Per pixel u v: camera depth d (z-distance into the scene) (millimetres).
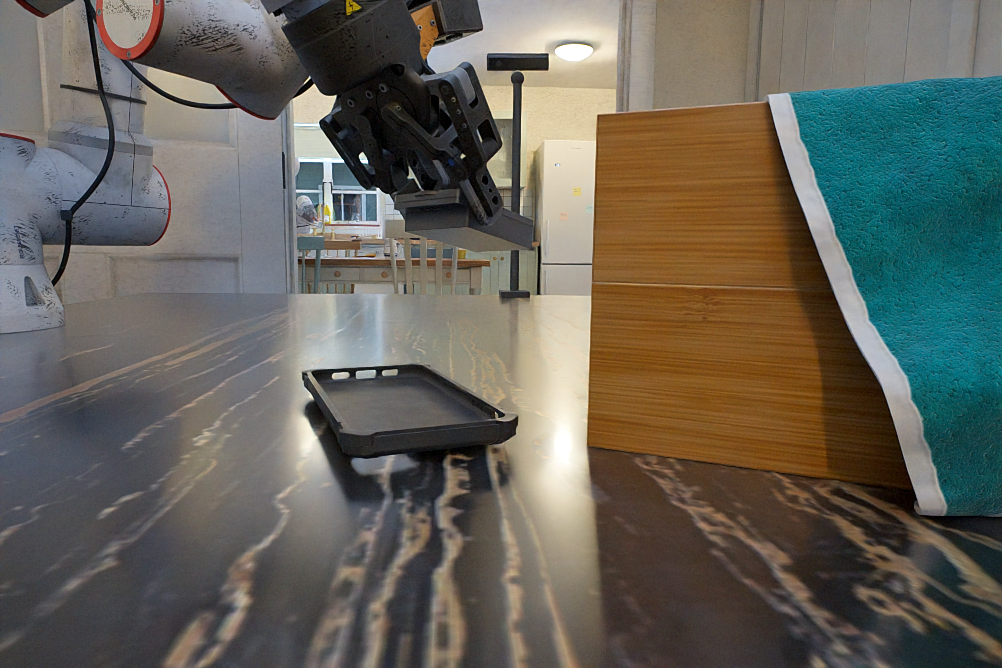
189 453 297
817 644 157
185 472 272
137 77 732
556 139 6658
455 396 385
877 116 245
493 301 1214
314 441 318
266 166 1661
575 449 310
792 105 258
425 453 301
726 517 233
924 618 169
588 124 6659
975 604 176
